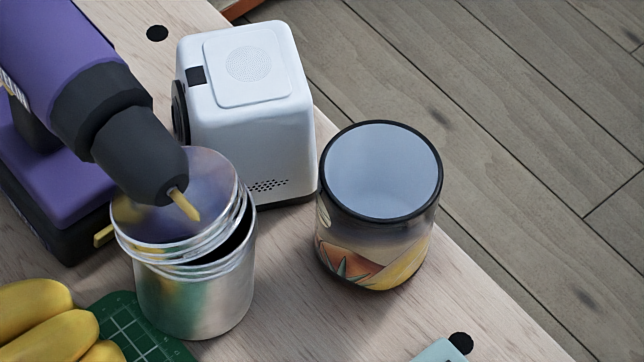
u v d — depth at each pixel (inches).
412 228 29.63
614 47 84.29
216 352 31.59
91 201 31.11
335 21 84.69
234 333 31.92
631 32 85.16
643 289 73.36
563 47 84.10
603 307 72.58
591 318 72.13
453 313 32.46
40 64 25.88
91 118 25.31
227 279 29.43
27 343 27.61
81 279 32.66
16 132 31.99
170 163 25.00
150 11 38.14
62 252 31.93
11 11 26.52
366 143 31.43
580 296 72.97
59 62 25.74
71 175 31.28
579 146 79.31
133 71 36.76
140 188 24.98
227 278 29.39
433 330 32.15
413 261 31.42
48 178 31.20
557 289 73.20
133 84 25.83
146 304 31.06
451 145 79.01
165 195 25.29
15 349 27.48
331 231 30.44
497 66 82.90
